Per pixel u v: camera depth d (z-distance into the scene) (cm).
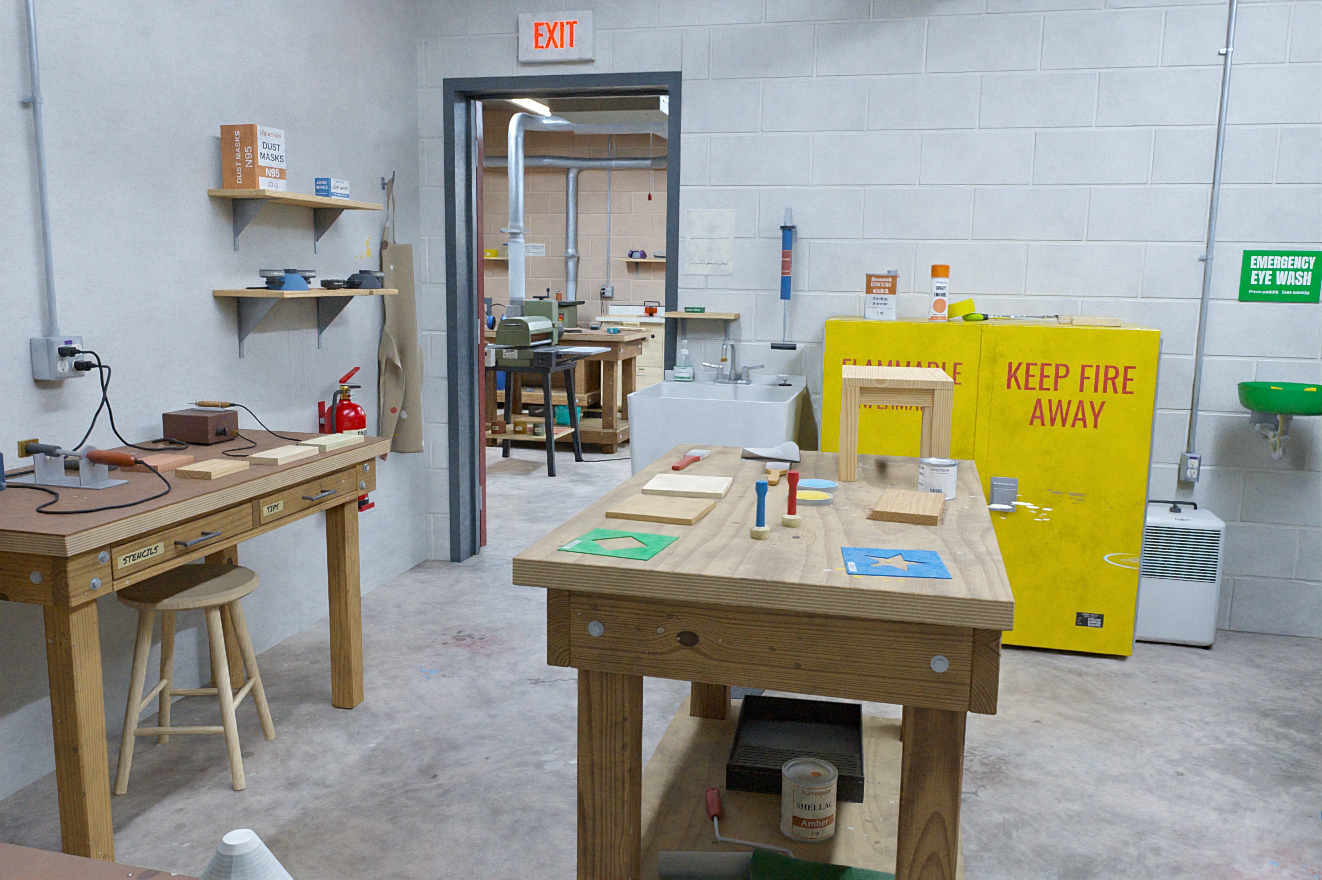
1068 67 372.9
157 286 292.4
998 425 352.2
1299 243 363.7
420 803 252.3
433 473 458.0
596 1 410.3
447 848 232.8
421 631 372.2
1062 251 382.3
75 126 261.3
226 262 320.8
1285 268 365.1
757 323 413.5
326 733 289.3
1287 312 367.4
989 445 353.9
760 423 356.5
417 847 233.0
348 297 367.4
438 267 443.1
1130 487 344.9
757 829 205.4
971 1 377.4
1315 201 360.2
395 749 280.4
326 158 371.0
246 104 326.1
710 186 410.5
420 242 443.4
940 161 388.0
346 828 240.4
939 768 153.7
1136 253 376.4
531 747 282.9
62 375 253.5
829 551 163.5
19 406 249.5
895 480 221.7
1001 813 252.2
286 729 291.4
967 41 379.7
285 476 254.5
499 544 492.5
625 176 964.8
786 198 403.6
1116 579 350.2
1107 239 378.0
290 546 362.1
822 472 229.3
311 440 285.1
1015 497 353.9
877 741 245.2
